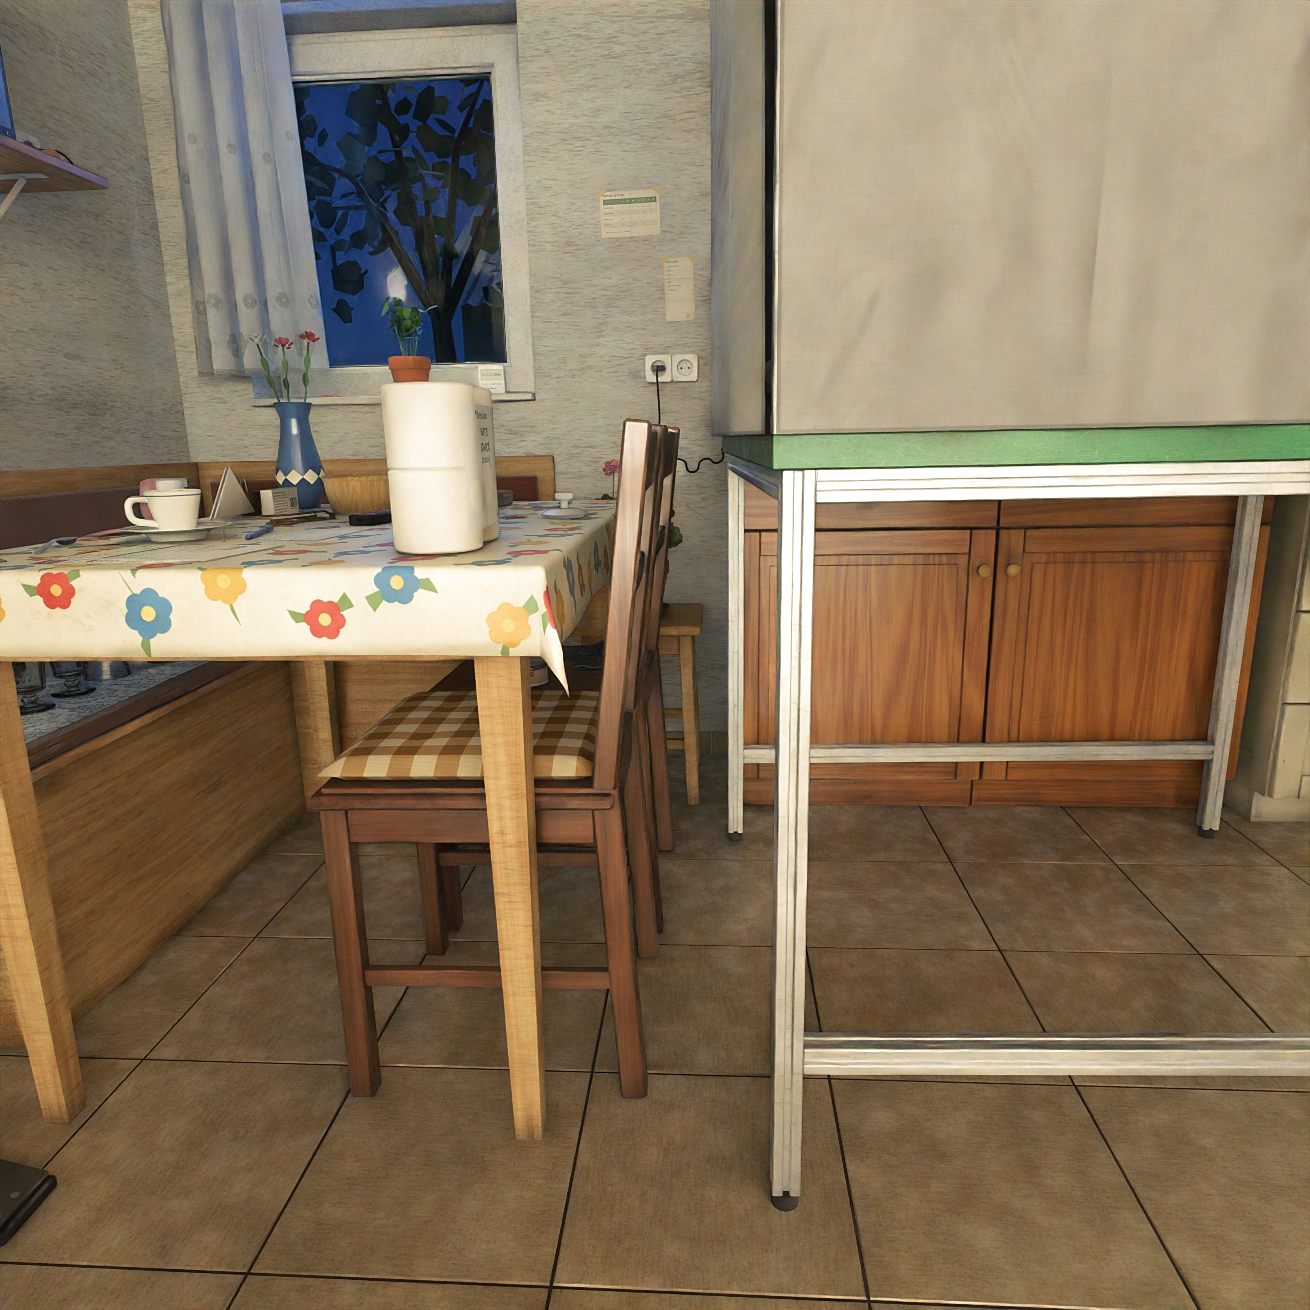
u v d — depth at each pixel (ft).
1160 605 6.443
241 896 5.915
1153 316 2.565
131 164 7.242
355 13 7.328
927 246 2.504
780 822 3.053
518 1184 3.577
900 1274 3.161
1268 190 2.436
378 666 6.914
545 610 3.066
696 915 5.564
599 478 7.843
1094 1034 3.311
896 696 6.727
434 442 3.292
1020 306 2.571
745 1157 3.688
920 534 6.428
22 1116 3.998
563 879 6.055
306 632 3.164
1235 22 2.361
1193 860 6.140
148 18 7.219
